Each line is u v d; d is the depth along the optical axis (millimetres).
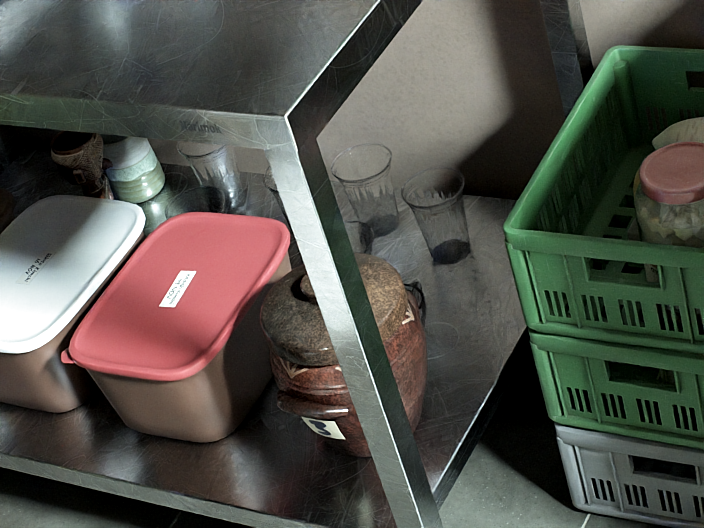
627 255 1942
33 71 1848
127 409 2325
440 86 2535
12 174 2997
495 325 2357
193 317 2281
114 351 2267
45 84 1818
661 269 1937
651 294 1976
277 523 2185
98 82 1791
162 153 2941
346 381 1907
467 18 2423
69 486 2619
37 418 2449
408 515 2030
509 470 2412
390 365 2101
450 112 2561
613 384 2113
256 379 2343
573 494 2287
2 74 1861
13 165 3020
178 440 2336
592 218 2240
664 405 2094
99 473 2323
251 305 2284
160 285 2357
